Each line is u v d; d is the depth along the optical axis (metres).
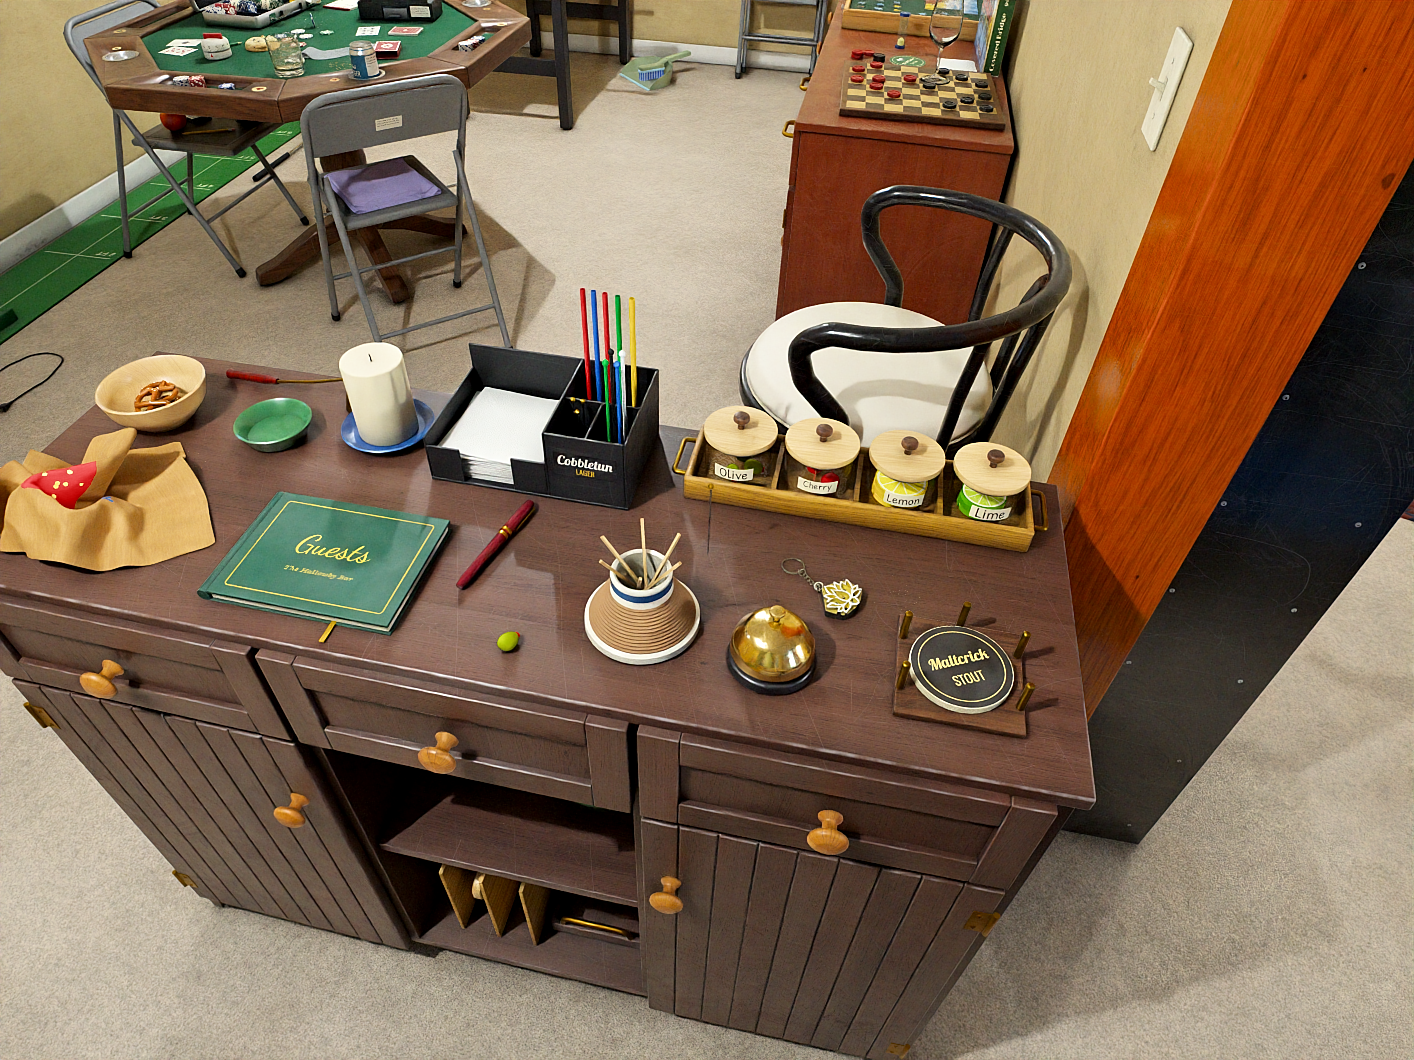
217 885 1.346
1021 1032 1.386
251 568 0.877
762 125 4.184
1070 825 1.622
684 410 2.541
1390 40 0.661
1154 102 0.994
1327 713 1.842
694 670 0.822
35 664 0.955
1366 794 1.704
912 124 1.972
